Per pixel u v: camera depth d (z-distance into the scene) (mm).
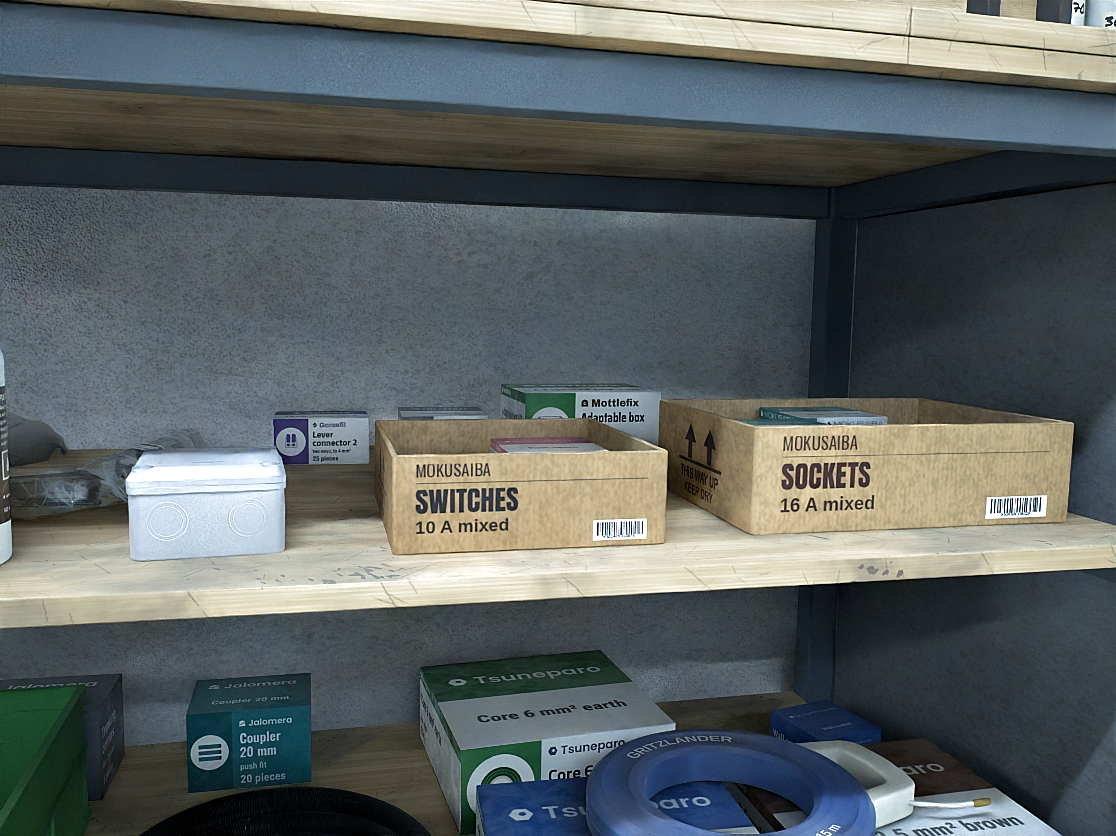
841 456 769
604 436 865
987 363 1039
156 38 551
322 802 970
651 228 1313
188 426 1200
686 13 598
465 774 983
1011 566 728
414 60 586
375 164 1137
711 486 833
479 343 1275
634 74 619
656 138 935
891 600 1217
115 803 1040
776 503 760
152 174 1081
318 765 1135
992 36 648
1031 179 922
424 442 881
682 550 708
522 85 603
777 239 1358
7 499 636
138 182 1078
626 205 1213
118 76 549
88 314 1159
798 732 1117
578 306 1301
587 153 1035
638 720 1056
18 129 948
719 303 1348
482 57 595
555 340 1298
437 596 626
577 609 1349
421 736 1199
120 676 1132
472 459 683
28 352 1148
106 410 1176
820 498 769
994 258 1026
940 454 790
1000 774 1024
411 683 1305
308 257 1211
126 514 791
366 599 615
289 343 1218
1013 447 806
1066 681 932
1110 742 880
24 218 1131
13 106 833
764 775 926
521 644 1335
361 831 920
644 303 1322
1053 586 948
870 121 661
